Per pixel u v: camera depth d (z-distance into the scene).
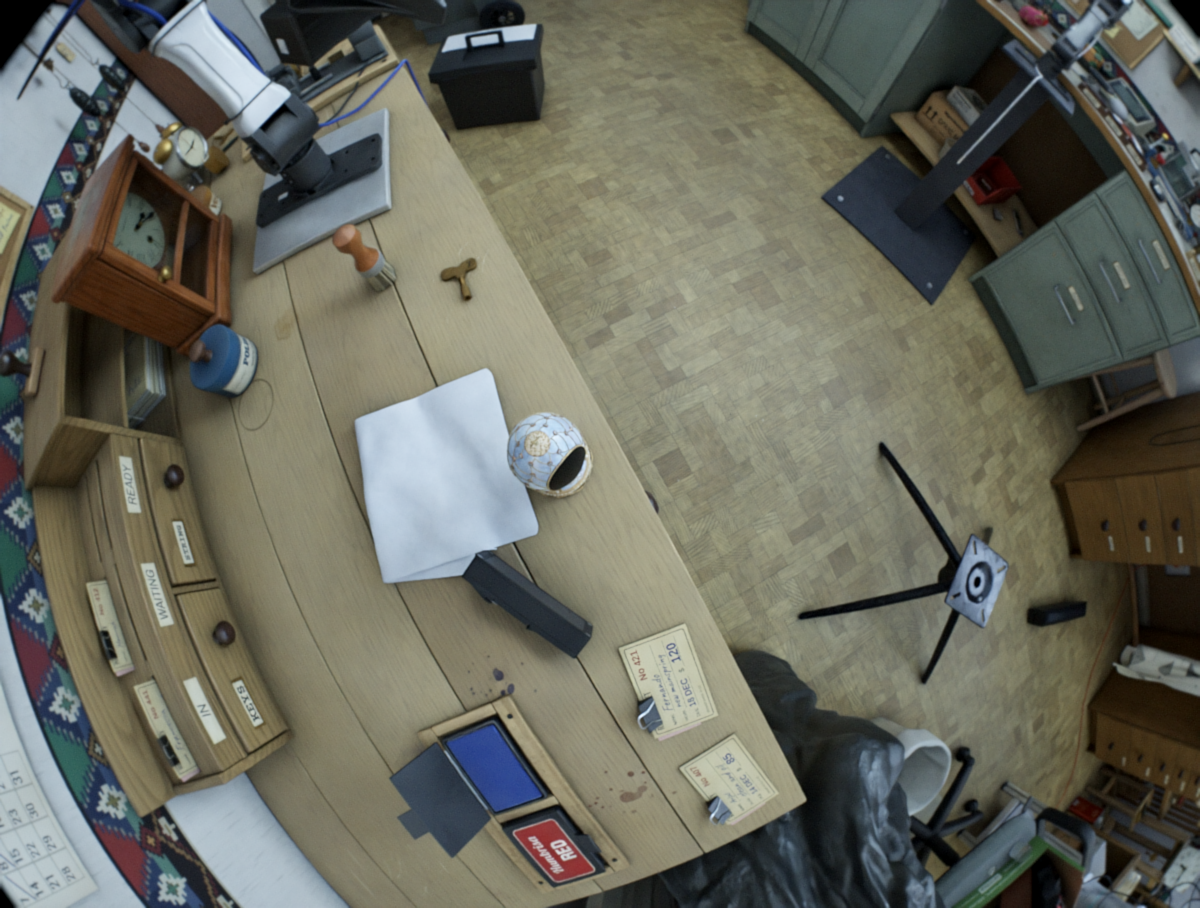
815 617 1.115
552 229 1.228
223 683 0.335
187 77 0.498
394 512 0.408
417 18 0.111
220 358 0.375
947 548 0.945
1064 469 1.147
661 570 0.416
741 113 1.272
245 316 0.437
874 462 1.179
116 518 0.287
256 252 0.431
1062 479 1.108
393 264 0.439
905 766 1.000
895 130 1.262
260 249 0.431
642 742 0.404
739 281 1.216
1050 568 1.152
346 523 0.419
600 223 1.229
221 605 0.389
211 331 0.377
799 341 1.203
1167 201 0.342
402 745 0.401
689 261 1.220
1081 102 0.384
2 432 0.171
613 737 0.404
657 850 0.393
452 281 0.437
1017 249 0.931
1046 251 0.823
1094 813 0.858
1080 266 0.725
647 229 1.228
